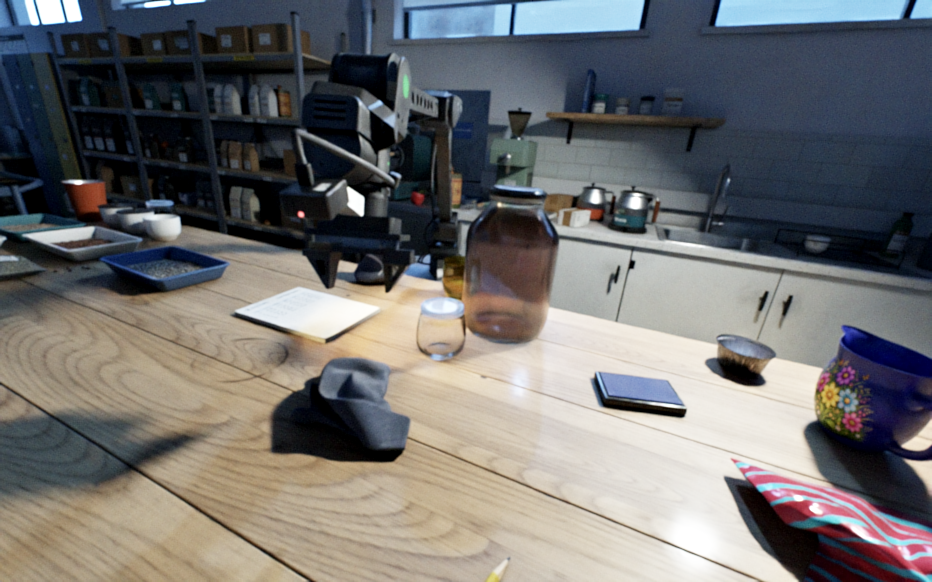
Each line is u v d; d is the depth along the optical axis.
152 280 0.722
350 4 2.612
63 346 0.547
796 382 0.601
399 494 0.357
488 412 0.478
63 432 0.398
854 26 1.667
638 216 1.823
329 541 0.310
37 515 0.313
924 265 1.554
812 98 1.804
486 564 0.302
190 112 2.902
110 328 0.604
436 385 0.524
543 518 0.344
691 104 2.000
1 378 0.471
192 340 0.588
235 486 0.352
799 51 1.776
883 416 0.425
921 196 1.743
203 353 0.557
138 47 3.260
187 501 0.335
